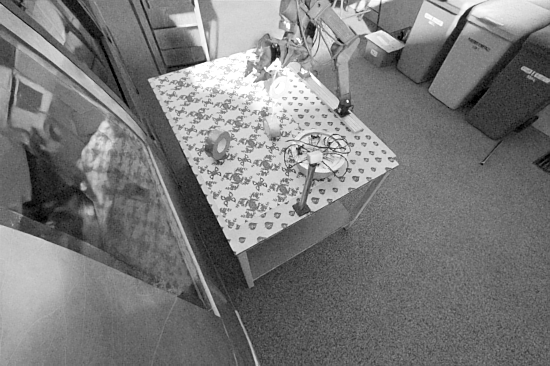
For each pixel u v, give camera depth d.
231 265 1.794
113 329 0.343
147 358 0.369
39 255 0.309
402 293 1.738
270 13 3.807
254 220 1.055
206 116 1.365
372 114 2.697
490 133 2.533
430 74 2.960
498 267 1.864
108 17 3.535
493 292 1.768
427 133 2.580
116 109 0.831
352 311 1.665
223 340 0.597
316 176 1.138
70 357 0.287
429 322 1.648
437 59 2.756
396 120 2.663
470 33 2.304
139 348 0.364
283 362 1.501
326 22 0.928
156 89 1.471
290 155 1.244
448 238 1.970
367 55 3.215
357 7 3.927
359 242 1.924
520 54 2.082
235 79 1.546
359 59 3.246
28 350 0.261
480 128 2.593
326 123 1.377
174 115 1.360
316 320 1.628
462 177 2.296
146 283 0.445
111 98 0.850
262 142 1.282
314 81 1.540
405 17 3.354
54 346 0.279
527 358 1.573
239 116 1.375
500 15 2.092
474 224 2.045
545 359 1.577
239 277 1.753
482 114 2.517
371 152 1.280
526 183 2.288
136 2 3.804
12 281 0.274
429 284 1.777
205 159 1.210
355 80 3.003
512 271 1.853
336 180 1.179
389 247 1.912
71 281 0.325
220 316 0.667
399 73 3.119
